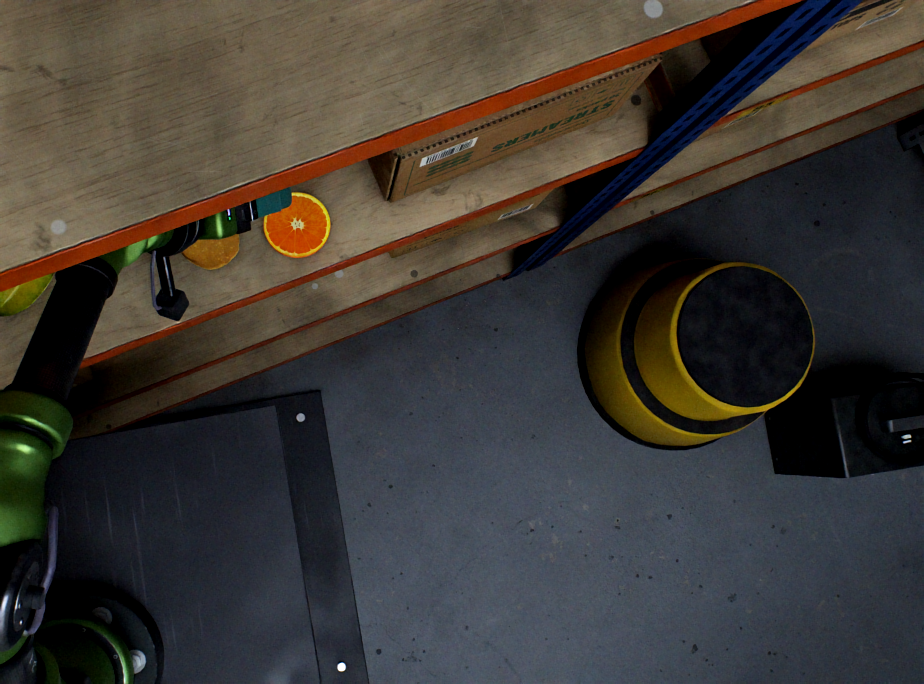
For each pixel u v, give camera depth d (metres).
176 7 0.673
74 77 0.658
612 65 0.742
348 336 1.980
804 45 0.948
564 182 1.186
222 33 0.675
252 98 0.672
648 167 1.332
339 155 0.682
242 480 1.142
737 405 1.750
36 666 0.761
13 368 1.048
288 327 1.528
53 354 0.712
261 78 0.675
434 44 0.694
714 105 1.099
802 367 1.773
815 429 1.959
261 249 1.099
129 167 0.655
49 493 1.112
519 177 1.150
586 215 1.641
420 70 0.691
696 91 1.080
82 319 0.742
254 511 1.140
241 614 1.124
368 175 1.126
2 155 0.645
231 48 0.675
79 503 1.115
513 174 1.149
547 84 0.720
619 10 0.717
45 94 0.654
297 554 1.140
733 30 1.125
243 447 1.147
